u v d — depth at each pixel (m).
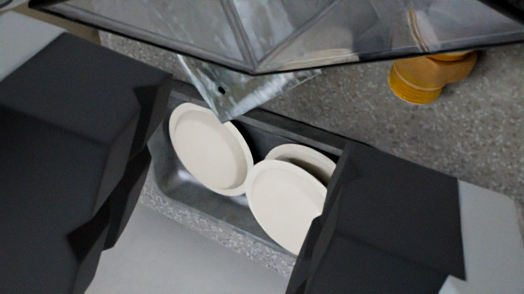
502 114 0.476
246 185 0.606
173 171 0.709
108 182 0.057
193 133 0.634
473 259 0.055
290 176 0.563
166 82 0.066
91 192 0.055
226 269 0.758
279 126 0.562
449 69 0.433
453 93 0.489
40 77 0.058
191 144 0.642
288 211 0.572
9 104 0.053
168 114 0.675
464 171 0.517
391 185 0.060
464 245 0.056
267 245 0.647
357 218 0.055
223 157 0.627
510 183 0.500
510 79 0.460
